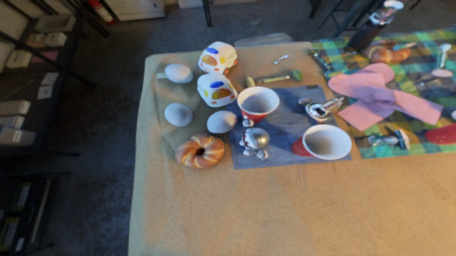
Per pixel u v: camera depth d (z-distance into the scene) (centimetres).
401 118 38.8
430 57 45.5
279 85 43.7
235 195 33.6
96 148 131.7
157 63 48.2
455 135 31.2
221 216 32.2
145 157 37.6
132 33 183.2
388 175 34.1
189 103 42.5
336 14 183.9
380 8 185.3
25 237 93.7
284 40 84.3
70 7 182.0
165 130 39.8
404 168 34.5
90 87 155.7
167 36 179.4
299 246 29.9
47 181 112.4
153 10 180.6
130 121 140.1
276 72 45.5
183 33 180.3
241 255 29.7
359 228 30.6
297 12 187.5
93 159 128.2
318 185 33.8
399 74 43.7
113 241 106.4
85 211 113.9
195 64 47.6
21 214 93.9
